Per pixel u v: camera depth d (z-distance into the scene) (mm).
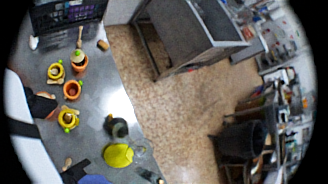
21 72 293
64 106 354
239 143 1402
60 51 393
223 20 1409
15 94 53
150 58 1530
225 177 1828
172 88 1710
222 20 1419
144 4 1311
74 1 339
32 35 330
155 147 1401
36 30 341
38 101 95
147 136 1391
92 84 435
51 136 319
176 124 1606
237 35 1345
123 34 1552
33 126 59
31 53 324
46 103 108
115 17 1388
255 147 1524
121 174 401
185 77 1870
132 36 1610
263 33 4979
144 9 1389
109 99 454
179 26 1117
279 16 3764
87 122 396
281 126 1560
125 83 1420
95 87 438
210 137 1764
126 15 1442
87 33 462
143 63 1592
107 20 1373
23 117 54
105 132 418
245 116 2107
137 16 1477
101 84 451
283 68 2194
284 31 4037
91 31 473
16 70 280
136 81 1490
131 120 474
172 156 1469
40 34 349
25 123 52
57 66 353
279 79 2241
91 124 401
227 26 1401
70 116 342
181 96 1750
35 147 52
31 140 51
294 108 1806
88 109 408
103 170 376
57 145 322
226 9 1398
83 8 395
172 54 1294
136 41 1621
